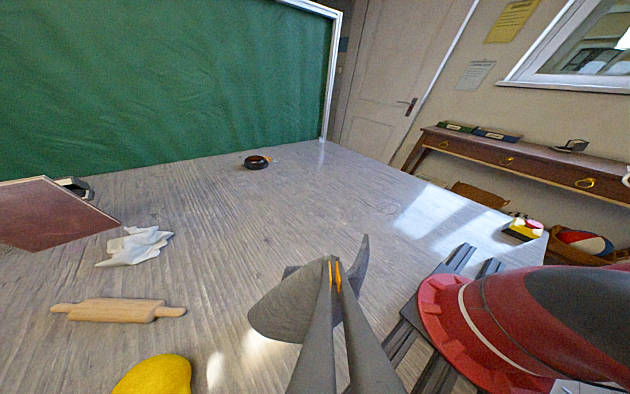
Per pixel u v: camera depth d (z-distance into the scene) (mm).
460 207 690
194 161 865
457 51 1188
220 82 733
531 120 1078
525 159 953
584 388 689
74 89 537
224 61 698
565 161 845
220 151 941
